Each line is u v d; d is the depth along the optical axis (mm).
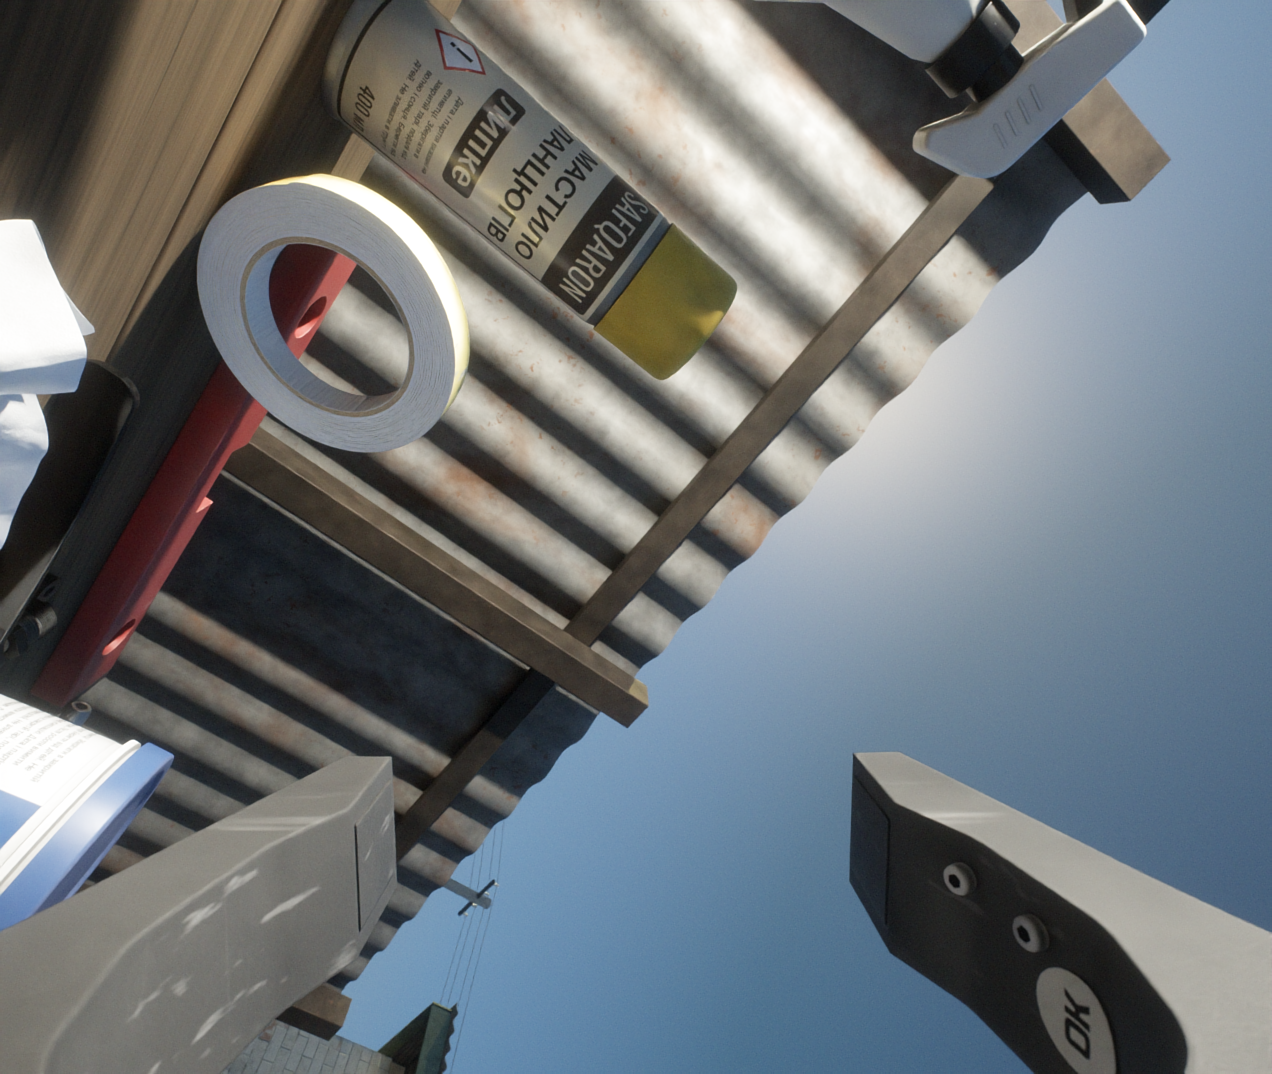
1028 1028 89
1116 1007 76
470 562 972
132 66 200
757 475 922
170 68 213
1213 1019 66
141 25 194
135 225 245
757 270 827
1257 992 69
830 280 834
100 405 270
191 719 1062
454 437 894
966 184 771
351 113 300
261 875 94
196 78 226
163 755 326
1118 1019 76
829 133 779
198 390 385
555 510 937
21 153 187
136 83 205
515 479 917
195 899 84
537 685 1012
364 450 340
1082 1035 81
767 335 859
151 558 427
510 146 298
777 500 942
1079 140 714
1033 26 675
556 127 309
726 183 789
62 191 206
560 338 858
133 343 293
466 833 1154
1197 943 76
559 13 726
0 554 295
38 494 285
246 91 253
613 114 754
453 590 892
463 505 925
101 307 258
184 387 366
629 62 749
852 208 797
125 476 373
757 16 734
